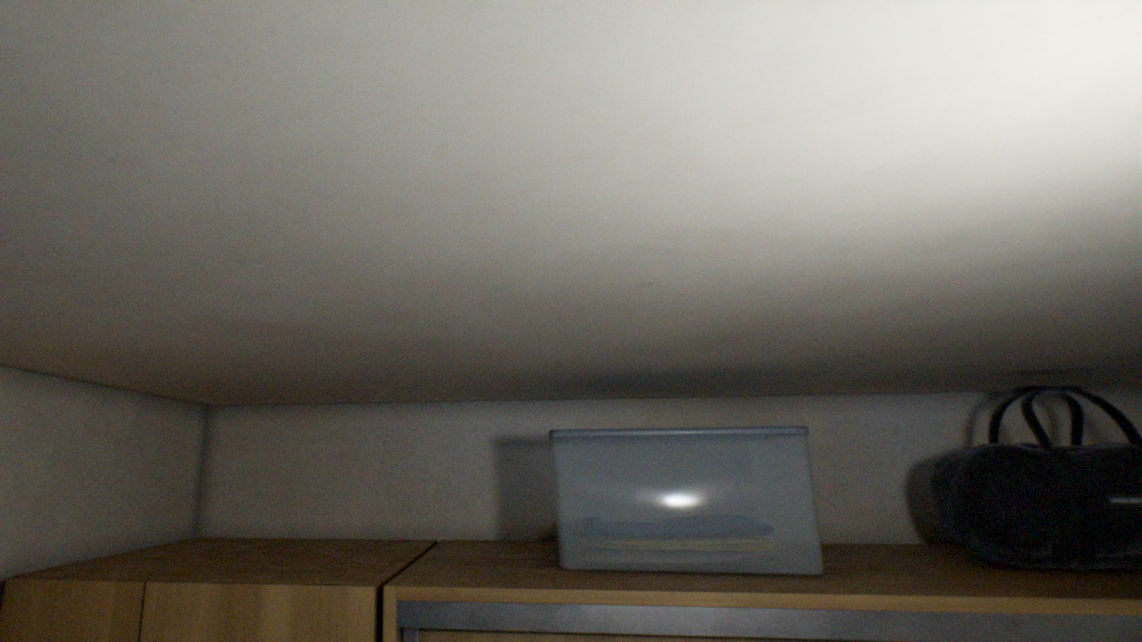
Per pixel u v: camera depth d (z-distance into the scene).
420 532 1.490
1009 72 0.266
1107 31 0.242
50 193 0.376
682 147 0.326
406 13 0.229
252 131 0.308
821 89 0.277
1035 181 0.369
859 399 1.447
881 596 0.809
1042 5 0.228
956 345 0.868
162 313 0.665
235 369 1.040
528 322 0.715
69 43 0.244
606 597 0.849
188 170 0.348
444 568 1.042
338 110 0.290
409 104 0.286
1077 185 0.374
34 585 0.957
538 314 0.678
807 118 0.300
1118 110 0.296
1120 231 0.449
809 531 1.387
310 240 0.455
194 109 0.289
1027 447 1.048
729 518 1.168
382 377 1.138
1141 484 0.976
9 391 1.017
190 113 0.292
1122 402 1.379
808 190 0.378
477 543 1.388
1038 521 0.983
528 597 0.861
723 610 0.831
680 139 0.318
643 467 1.466
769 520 1.403
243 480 1.576
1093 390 1.392
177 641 0.909
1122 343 0.863
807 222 0.427
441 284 0.565
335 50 0.249
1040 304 0.650
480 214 0.410
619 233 0.445
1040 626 0.783
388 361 0.969
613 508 1.450
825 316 0.695
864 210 0.408
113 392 1.271
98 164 0.340
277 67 0.259
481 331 0.760
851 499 1.394
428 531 1.488
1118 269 0.536
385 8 0.226
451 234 0.445
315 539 1.478
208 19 0.231
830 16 0.232
